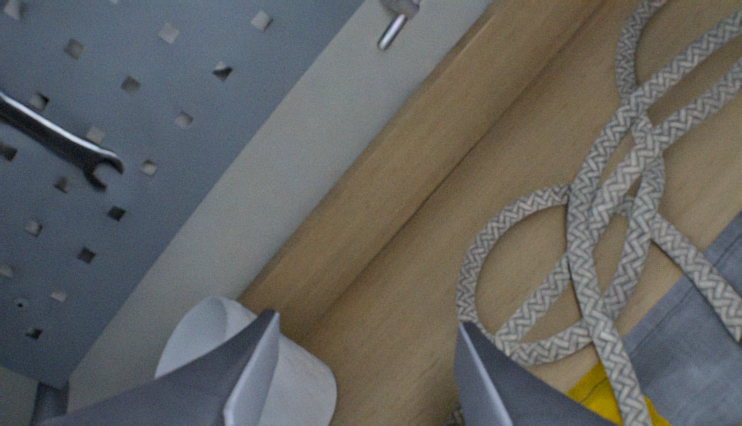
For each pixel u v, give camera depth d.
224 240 0.421
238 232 0.422
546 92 0.398
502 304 0.336
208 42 0.334
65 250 0.367
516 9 0.383
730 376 0.225
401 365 0.371
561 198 0.331
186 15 0.323
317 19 0.347
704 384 0.231
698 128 0.295
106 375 0.446
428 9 0.384
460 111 0.408
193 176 0.371
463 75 0.395
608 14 0.390
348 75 0.390
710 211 0.269
